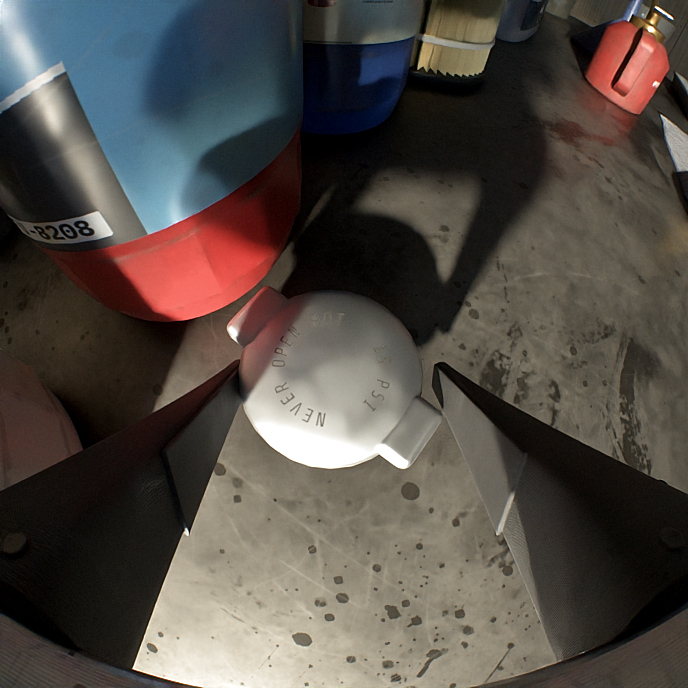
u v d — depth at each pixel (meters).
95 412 0.129
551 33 0.371
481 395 0.091
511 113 0.228
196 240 0.094
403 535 0.121
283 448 0.103
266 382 0.108
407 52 0.150
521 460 0.062
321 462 0.103
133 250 0.085
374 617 0.108
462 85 0.229
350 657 0.101
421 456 0.132
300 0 0.063
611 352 0.154
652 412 0.143
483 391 0.094
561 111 0.244
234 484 0.124
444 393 0.113
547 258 0.172
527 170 0.200
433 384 0.127
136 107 0.051
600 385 0.147
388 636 0.105
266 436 0.105
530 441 0.064
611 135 0.243
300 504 0.124
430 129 0.206
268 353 0.111
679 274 0.183
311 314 0.117
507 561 0.117
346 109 0.167
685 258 0.191
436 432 0.136
